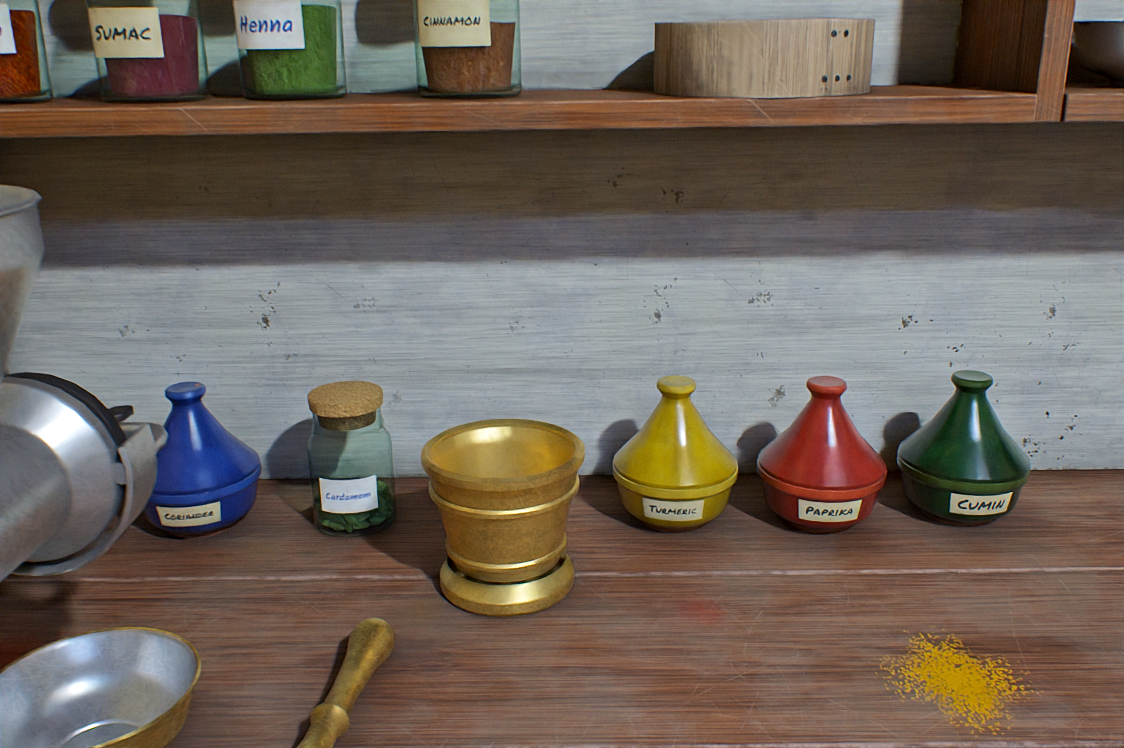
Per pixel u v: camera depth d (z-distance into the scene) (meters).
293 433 0.968
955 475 0.835
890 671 0.673
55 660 0.627
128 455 0.514
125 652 0.642
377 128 0.717
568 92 0.821
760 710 0.636
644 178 0.891
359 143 0.883
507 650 0.703
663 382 0.852
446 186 0.894
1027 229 0.904
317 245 0.911
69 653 0.632
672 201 0.897
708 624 0.730
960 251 0.910
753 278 0.919
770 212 0.900
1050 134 0.878
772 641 0.709
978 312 0.928
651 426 0.856
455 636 0.720
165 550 0.849
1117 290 0.921
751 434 0.966
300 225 0.905
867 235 0.906
